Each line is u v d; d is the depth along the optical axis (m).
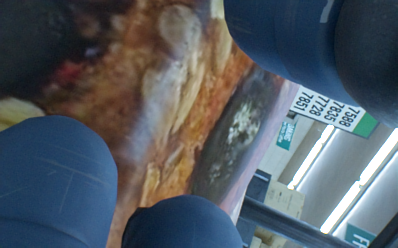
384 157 8.892
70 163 0.087
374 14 0.075
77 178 0.087
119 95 0.121
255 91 0.138
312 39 0.083
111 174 0.092
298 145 15.555
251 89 0.137
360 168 9.975
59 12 0.122
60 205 0.085
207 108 0.130
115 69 0.121
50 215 0.084
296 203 8.201
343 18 0.079
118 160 0.120
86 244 0.087
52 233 0.084
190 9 0.123
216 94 0.131
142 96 0.121
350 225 6.787
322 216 10.887
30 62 0.121
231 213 0.154
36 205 0.084
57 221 0.084
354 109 0.850
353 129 0.870
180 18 0.122
